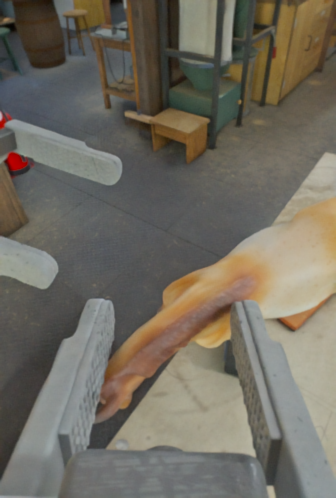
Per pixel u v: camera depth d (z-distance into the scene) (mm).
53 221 2076
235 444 422
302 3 2632
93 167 254
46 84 3744
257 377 112
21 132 256
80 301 1642
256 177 2315
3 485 82
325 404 450
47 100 3423
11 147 263
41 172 2475
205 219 2030
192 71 2363
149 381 1351
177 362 500
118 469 53
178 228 1983
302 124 2829
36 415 99
